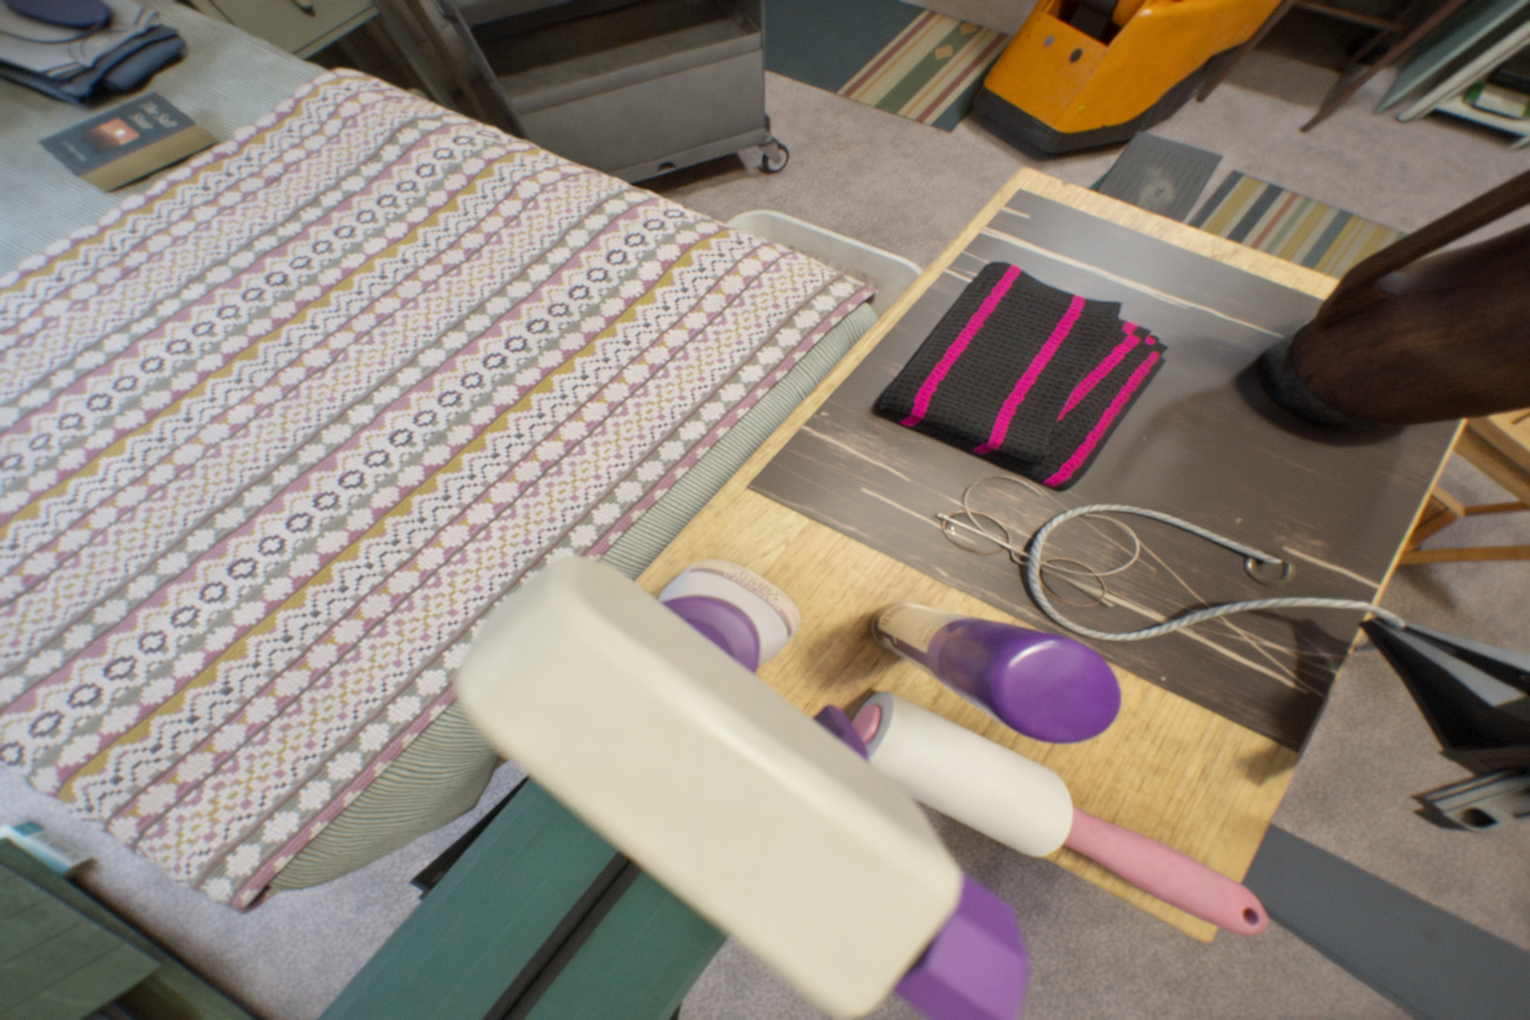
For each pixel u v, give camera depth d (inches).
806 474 11.75
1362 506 11.58
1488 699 7.85
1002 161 56.39
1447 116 58.71
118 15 27.11
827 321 23.19
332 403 21.94
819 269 24.49
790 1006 34.16
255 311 23.27
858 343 12.89
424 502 20.64
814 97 59.17
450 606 19.55
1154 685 10.46
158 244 24.47
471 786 21.54
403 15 51.18
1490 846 37.10
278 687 18.65
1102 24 45.16
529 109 39.27
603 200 24.87
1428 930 14.12
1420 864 36.74
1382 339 9.71
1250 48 53.27
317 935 35.21
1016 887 36.22
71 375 22.28
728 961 34.88
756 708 2.32
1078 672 5.08
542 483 21.12
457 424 21.58
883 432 12.07
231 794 17.59
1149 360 12.32
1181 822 9.73
